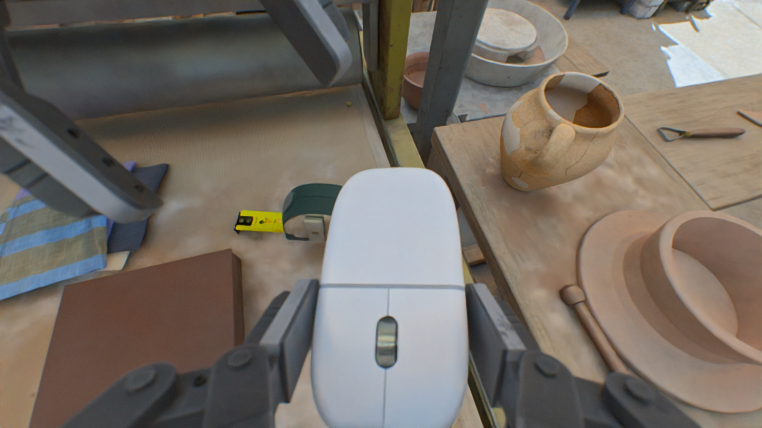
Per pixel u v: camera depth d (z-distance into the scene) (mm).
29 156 60
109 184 66
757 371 303
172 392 60
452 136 458
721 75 2006
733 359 269
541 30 1026
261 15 317
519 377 66
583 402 65
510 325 85
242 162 356
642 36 2193
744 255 323
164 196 325
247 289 281
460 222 1275
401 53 336
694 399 286
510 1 1046
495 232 378
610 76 1905
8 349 243
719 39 2256
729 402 287
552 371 66
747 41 2272
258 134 380
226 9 283
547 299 339
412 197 121
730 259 333
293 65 328
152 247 295
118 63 285
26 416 223
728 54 2153
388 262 108
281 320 82
